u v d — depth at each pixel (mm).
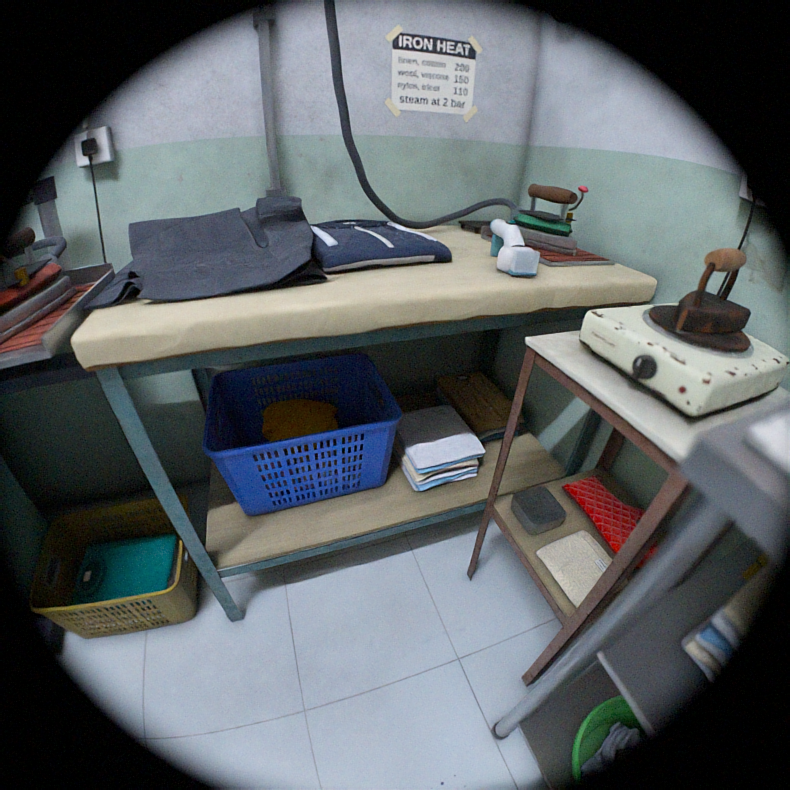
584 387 530
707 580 474
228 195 893
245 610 982
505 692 826
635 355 493
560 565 723
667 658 392
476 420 1151
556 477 1070
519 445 1184
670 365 444
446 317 610
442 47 833
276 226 776
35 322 482
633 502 879
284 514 945
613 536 771
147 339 471
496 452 1155
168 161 802
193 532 718
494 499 856
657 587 318
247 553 848
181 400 1167
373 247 665
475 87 916
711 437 237
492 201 982
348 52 787
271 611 984
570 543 766
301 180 929
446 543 1180
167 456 1265
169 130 765
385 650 911
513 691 827
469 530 1222
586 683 696
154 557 981
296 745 725
